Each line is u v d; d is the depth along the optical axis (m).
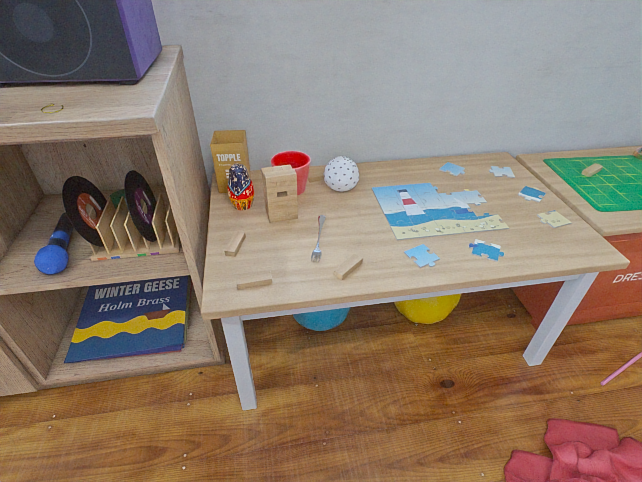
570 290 1.033
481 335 1.325
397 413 1.116
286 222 1.028
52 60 0.711
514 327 1.352
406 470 1.002
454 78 1.189
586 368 1.234
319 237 0.972
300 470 0.999
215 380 1.187
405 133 1.278
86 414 1.102
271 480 0.980
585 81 1.269
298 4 0.998
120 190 1.101
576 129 1.381
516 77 1.221
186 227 0.843
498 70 1.197
